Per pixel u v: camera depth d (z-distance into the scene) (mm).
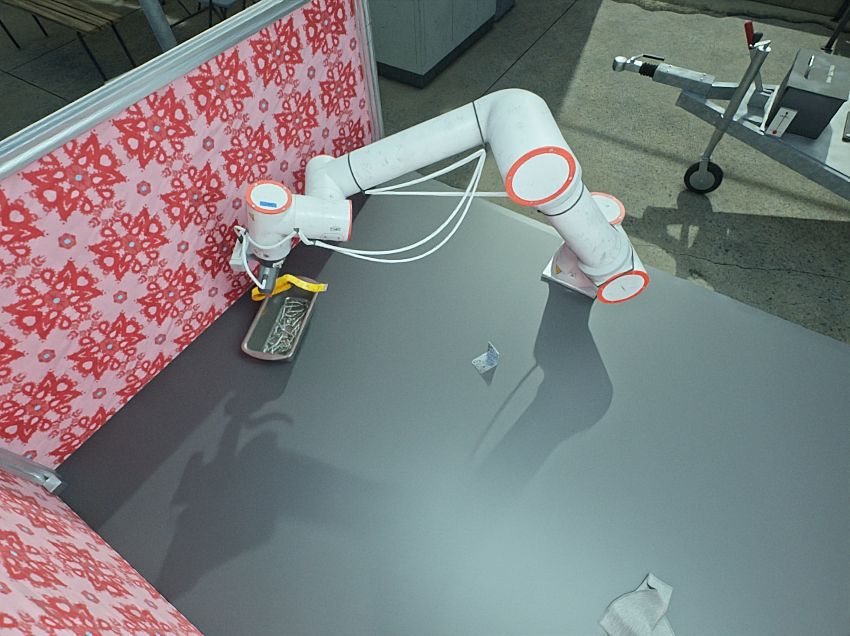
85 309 922
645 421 1051
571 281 1251
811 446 1010
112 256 922
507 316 1223
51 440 984
